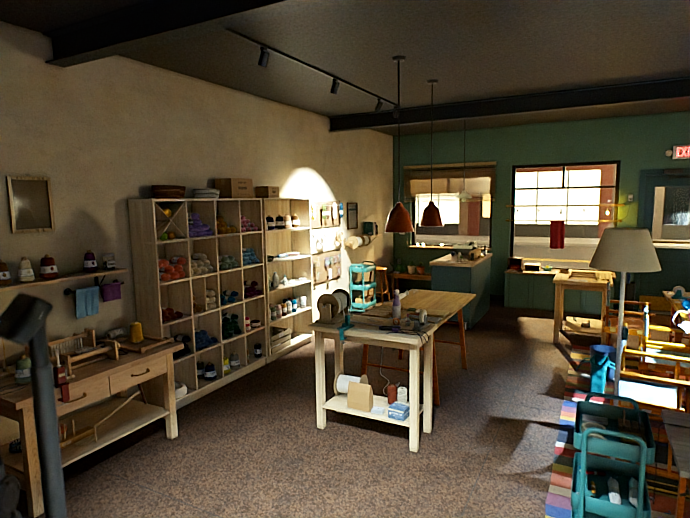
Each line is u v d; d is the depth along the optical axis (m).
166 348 3.509
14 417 2.743
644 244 2.423
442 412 4.027
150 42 2.919
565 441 3.516
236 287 4.856
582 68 4.428
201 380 4.555
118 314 3.908
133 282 4.022
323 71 4.368
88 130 3.608
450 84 4.964
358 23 3.202
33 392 1.277
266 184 5.574
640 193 7.147
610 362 4.419
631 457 2.014
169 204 4.149
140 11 2.906
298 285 6.090
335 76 4.565
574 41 3.651
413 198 8.952
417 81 4.813
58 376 2.790
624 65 4.350
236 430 3.772
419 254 8.934
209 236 4.370
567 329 5.829
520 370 4.972
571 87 5.195
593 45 3.756
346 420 3.911
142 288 3.975
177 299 4.290
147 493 2.972
